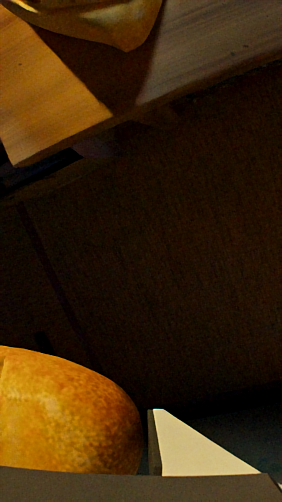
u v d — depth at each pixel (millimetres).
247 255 904
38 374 92
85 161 654
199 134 840
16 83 197
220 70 173
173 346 1029
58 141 202
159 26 172
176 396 1083
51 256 1023
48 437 81
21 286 1078
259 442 857
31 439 80
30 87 196
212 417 1024
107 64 184
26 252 1037
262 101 786
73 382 92
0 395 88
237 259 913
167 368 1057
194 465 72
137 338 1046
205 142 843
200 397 1066
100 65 185
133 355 1068
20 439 80
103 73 186
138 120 453
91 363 1109
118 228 955
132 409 98
